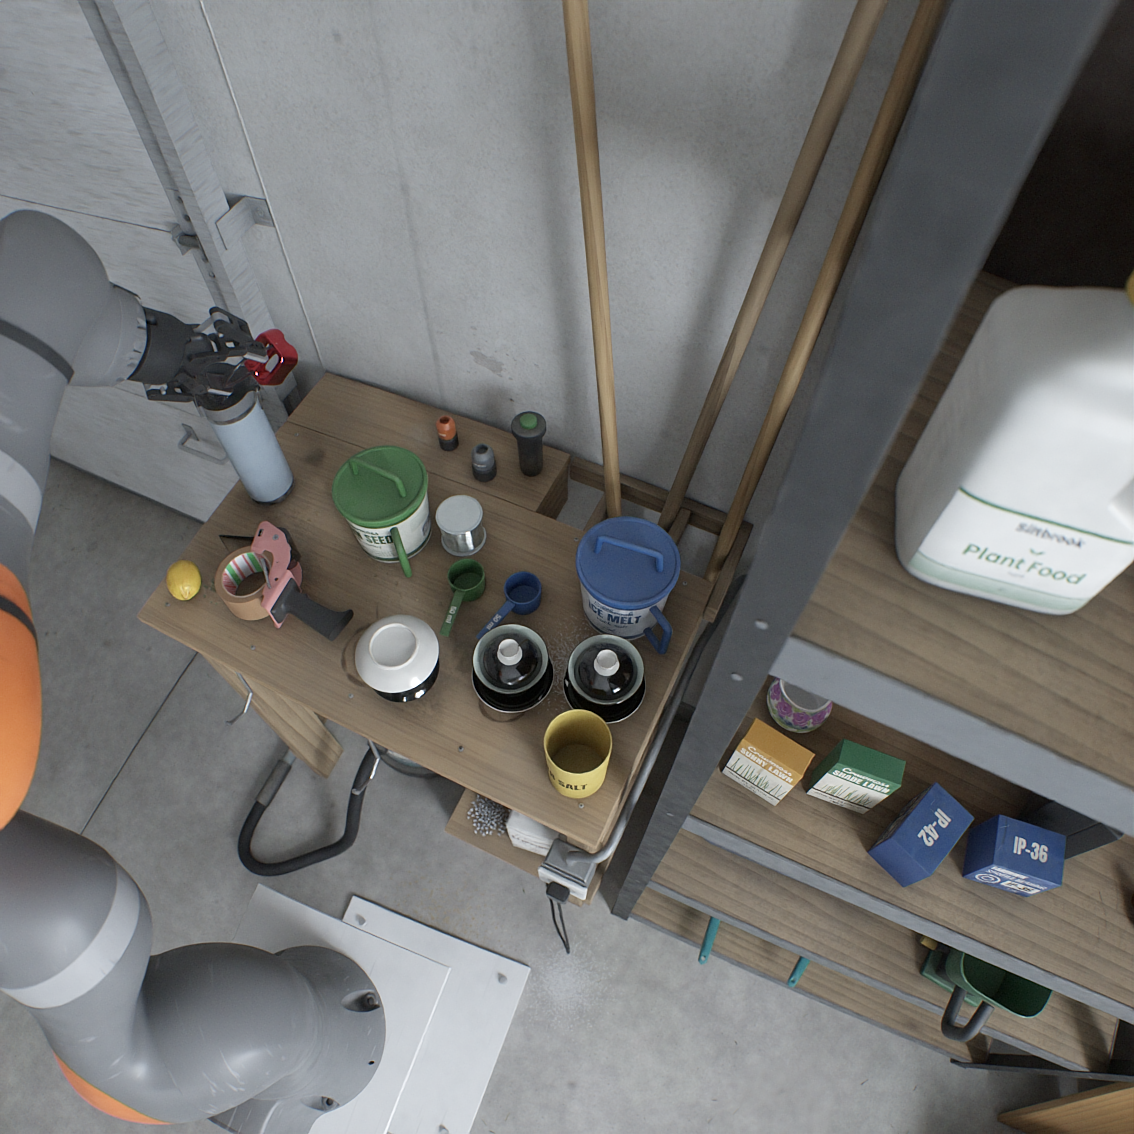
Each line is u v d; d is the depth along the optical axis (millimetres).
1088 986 769
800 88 606
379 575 1130
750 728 785
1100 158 495
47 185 1094
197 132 890
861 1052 1610
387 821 1851
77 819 1850
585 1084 1599
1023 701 444
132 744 1937
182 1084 615
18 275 475
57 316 498
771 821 861
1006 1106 1542
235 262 1071
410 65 744
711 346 930
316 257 1088
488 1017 1650
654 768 1900
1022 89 168
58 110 934
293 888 1783
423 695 1050
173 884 1783
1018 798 865
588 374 1074
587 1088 1596
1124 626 466
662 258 846
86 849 534
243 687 1380
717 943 1629
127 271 1225
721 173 718
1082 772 426
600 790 992
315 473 1214
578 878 1145
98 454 2107
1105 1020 1141
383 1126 971
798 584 409
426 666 974
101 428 1922
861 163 598
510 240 917
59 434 2114
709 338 920
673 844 1292
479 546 1145
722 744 640
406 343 1185
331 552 1149
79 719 1968
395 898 1774
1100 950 785
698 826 876
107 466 2159
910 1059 1598
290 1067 710
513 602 1067
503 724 1031
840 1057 1608
